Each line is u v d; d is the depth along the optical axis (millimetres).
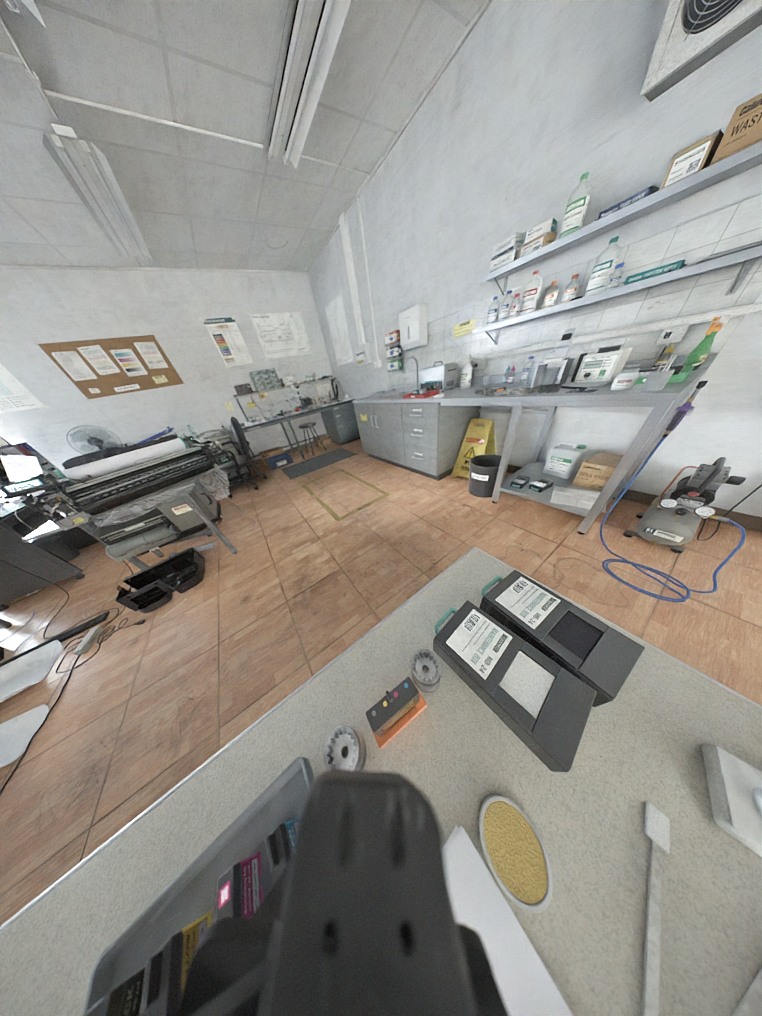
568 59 955
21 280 2049
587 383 1139
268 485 2919
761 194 786
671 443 1216
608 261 1031
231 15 941
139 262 2295
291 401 3788
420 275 1898
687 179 793
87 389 2528
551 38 963
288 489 2681
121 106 1143
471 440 1935
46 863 632
